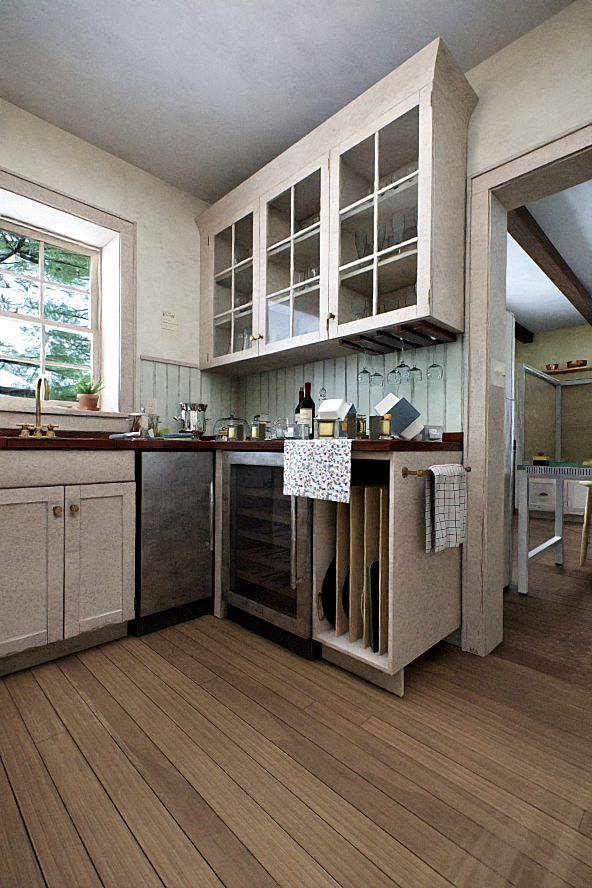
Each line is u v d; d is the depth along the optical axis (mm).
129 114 2051
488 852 900
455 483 1558
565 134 1523
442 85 1617
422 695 1462
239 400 2969
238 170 2453
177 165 2416
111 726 1289
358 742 1227
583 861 884
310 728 1286
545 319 5216
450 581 1728
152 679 1549
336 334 1901
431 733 1269
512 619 2121
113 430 2335
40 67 1806
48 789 1055
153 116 2062
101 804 1011
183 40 1678
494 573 1806
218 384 2857
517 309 4849
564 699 1449
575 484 4964
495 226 1772
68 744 1212
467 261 1775
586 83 1500
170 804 1012
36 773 1105
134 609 1840
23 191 2019
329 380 2363
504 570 2496
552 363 5671
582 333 5429
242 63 1774
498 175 1696
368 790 1057
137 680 1542
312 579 1680
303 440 1654
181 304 2649
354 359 2237
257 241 2309
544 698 1453
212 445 2108
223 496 2066
